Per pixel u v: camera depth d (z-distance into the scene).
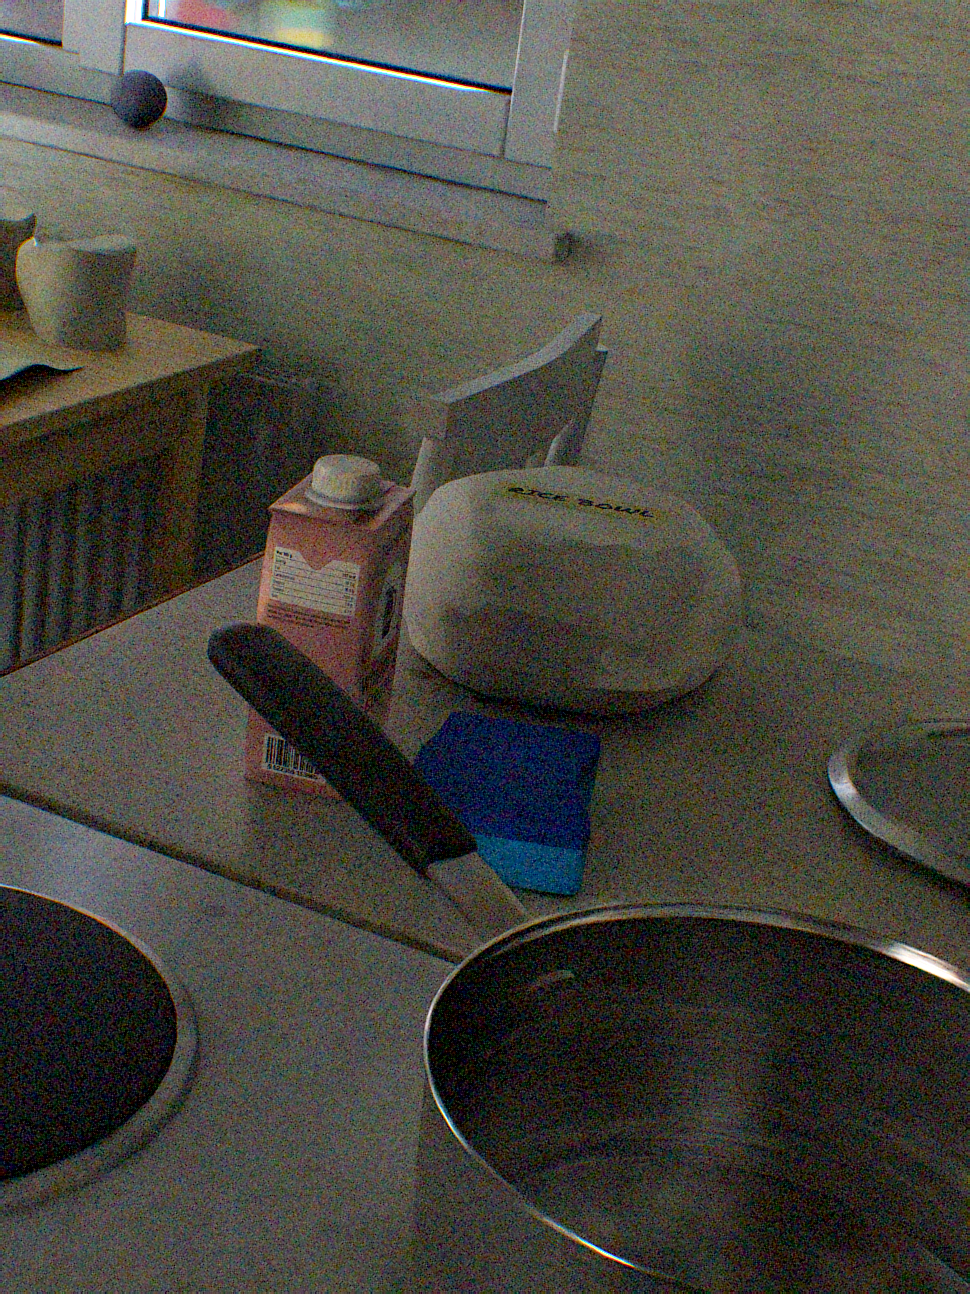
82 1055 0.654
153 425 2.082
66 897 0.758
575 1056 0.611
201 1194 0.612
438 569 0.955
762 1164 0.634
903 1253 0.608
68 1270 0.574
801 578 2.062
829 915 0.823
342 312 2.200
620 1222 0.603
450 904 0.790
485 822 0.799
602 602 0.934
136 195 2.269
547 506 0.989
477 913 0.602
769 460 2.041
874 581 2.029
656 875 0.834
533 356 1.674
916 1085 0.605
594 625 0.933
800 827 0.892
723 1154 0.635
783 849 0.871
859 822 0.885
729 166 1.973
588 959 0.600
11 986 0.685
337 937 0.757
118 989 0.692
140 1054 0.659
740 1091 0.627
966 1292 0.595
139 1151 0.627
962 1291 0.595
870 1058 0.611
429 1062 0.512
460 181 2.230
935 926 0.826
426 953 0.756
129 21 2.334
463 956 0.760
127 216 2.282
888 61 1.881
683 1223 0.607
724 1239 0.603
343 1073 0.678
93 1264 0.578
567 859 0.800
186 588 1.052
